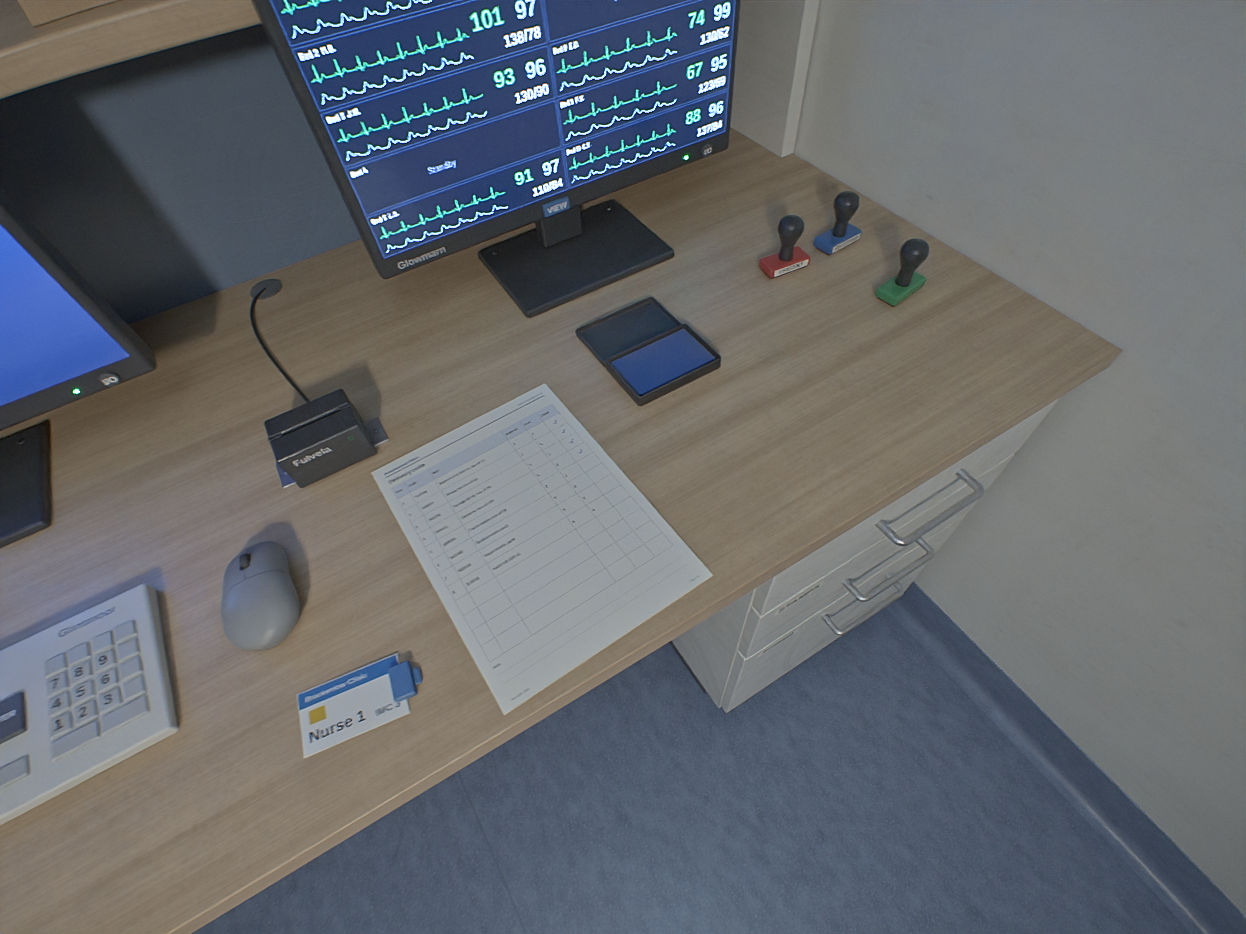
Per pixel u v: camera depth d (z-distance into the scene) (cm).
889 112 76.7
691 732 115.7
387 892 103.6
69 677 49.5
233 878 41.9
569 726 117.8
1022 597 96.2
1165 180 55.6
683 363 66.4
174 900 41.3
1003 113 65.1
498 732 46.5
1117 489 73.9
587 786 111.3
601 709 119.2
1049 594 91.1
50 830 44.3
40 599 55.9
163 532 59.4
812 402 63.8
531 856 105.4
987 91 65.4
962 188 73.1
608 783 111.4
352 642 51.5
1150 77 53.0
